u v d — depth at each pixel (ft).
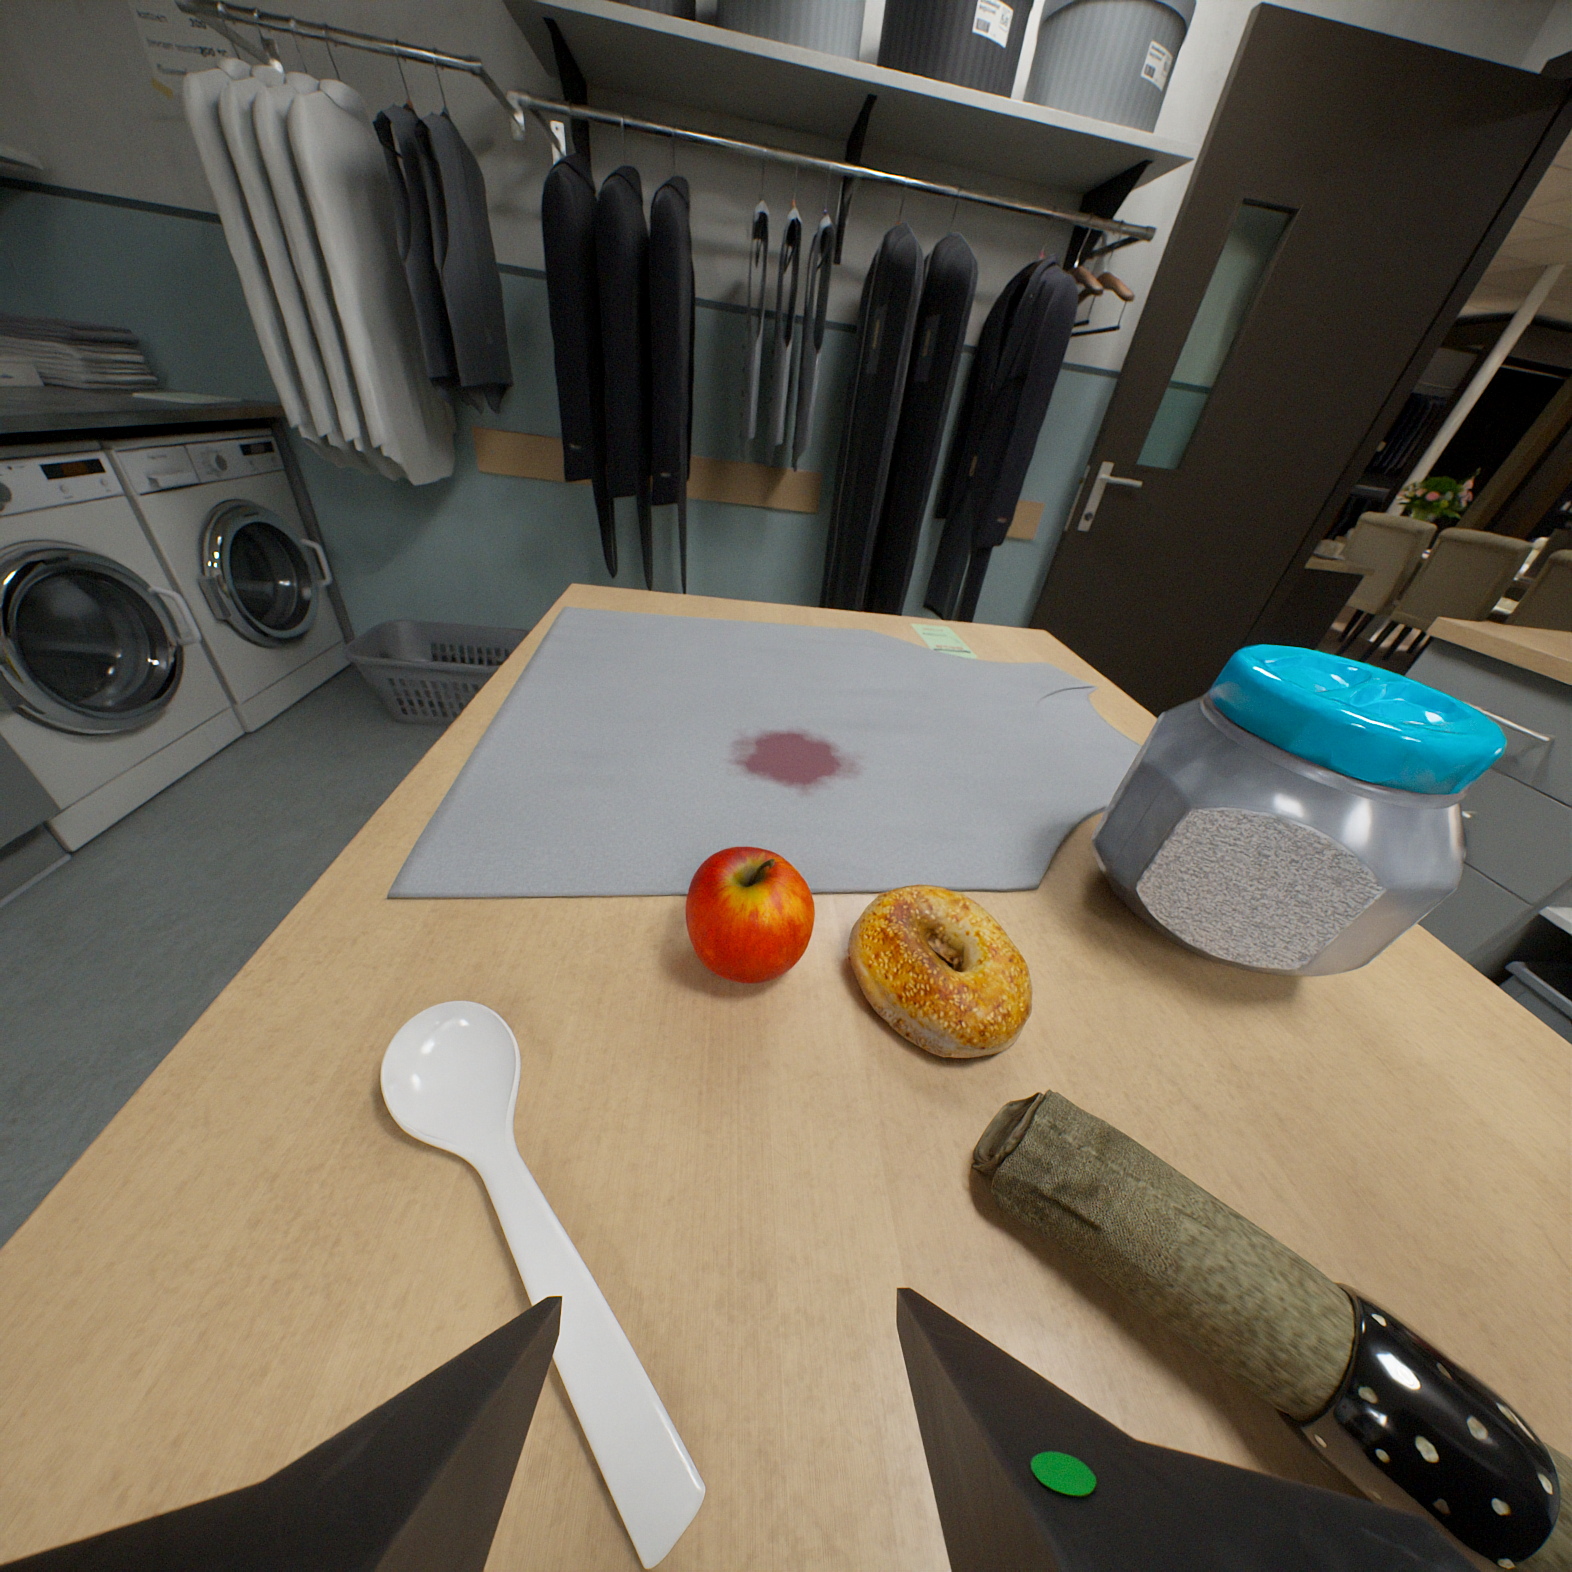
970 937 0.973
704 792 1.363
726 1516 0.502
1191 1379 0.616
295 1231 0.623
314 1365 0.544
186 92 3.854
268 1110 0.715
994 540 5.866
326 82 4.193
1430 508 14.289
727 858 0.921
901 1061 0.876
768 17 4.190
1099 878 1.306
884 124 4.978
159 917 4.248
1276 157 5.328
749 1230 0.675
